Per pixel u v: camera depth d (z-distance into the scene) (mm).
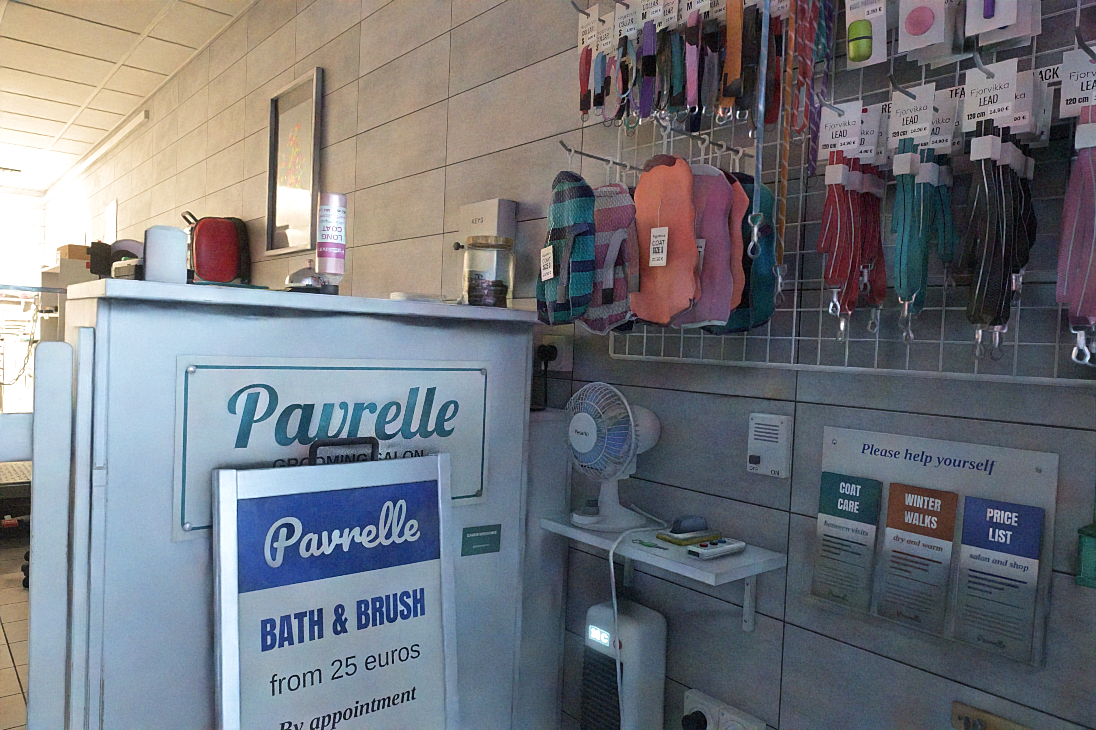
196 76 4268
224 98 3884
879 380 1254
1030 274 1087
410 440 1496
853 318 1290
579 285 1373
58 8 3719
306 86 3060
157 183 4911
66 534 1152
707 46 1353
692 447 1550
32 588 1128
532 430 1736
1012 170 993
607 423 1461
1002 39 1038
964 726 1092
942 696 1173
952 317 1168
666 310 1216
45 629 1141
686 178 1189
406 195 2453
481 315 1490
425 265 2358
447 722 1457
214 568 1241
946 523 1154
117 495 1176
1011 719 1099
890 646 1235
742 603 1454
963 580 1125
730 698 1472
